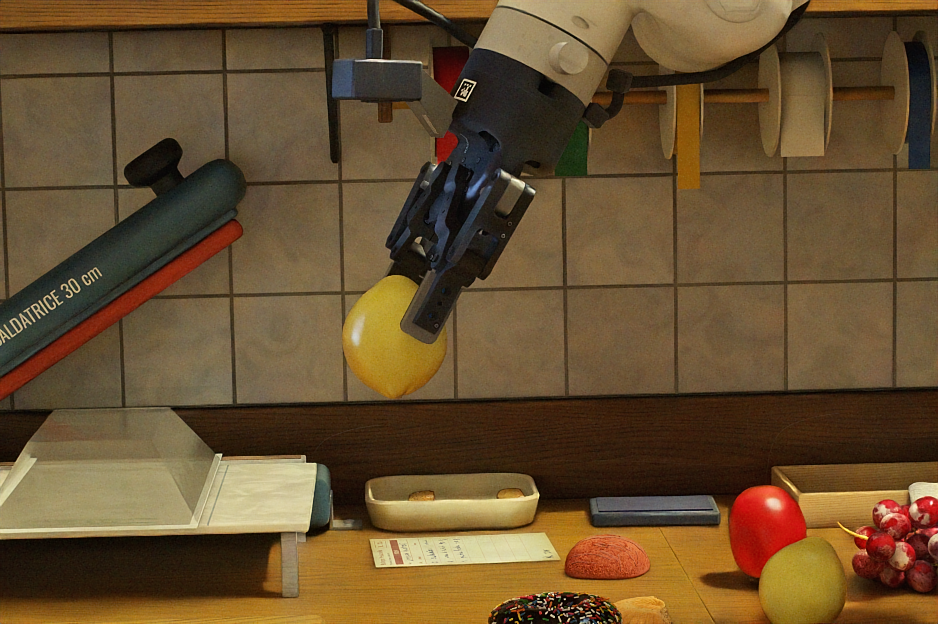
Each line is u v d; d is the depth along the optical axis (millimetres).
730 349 2119
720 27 1343
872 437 2123
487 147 1344
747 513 1756
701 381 2121
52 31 2075
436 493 2097
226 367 2103
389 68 1324
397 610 1718
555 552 1894
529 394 2117
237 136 2080
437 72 1905
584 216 2100
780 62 1930
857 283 2117
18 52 2064
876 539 1709
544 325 2110
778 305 2116
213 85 2074
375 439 2106
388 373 1336
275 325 2101
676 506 2010
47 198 2080
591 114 1369
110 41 2066
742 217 2106
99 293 1966
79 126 2074
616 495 2120
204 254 1979
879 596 1730
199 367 2102
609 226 2102
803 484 2099
